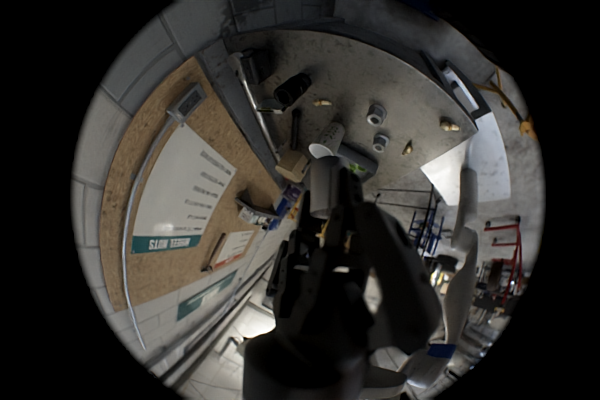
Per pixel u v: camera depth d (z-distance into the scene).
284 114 0.433
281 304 0.062
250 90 0.322
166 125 0.186
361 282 0.060
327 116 0.350
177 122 0.227
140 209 0.194
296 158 0.660
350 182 0.080
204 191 0.486
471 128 0.105
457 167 0.318
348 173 0.084
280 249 0.116
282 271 0.083
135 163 0.144
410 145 0.261
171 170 0.283
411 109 0.186
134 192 0.153
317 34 0.127
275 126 0.540
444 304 0.141
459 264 2.747
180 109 0.187
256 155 0.793
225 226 0.795
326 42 0.140
